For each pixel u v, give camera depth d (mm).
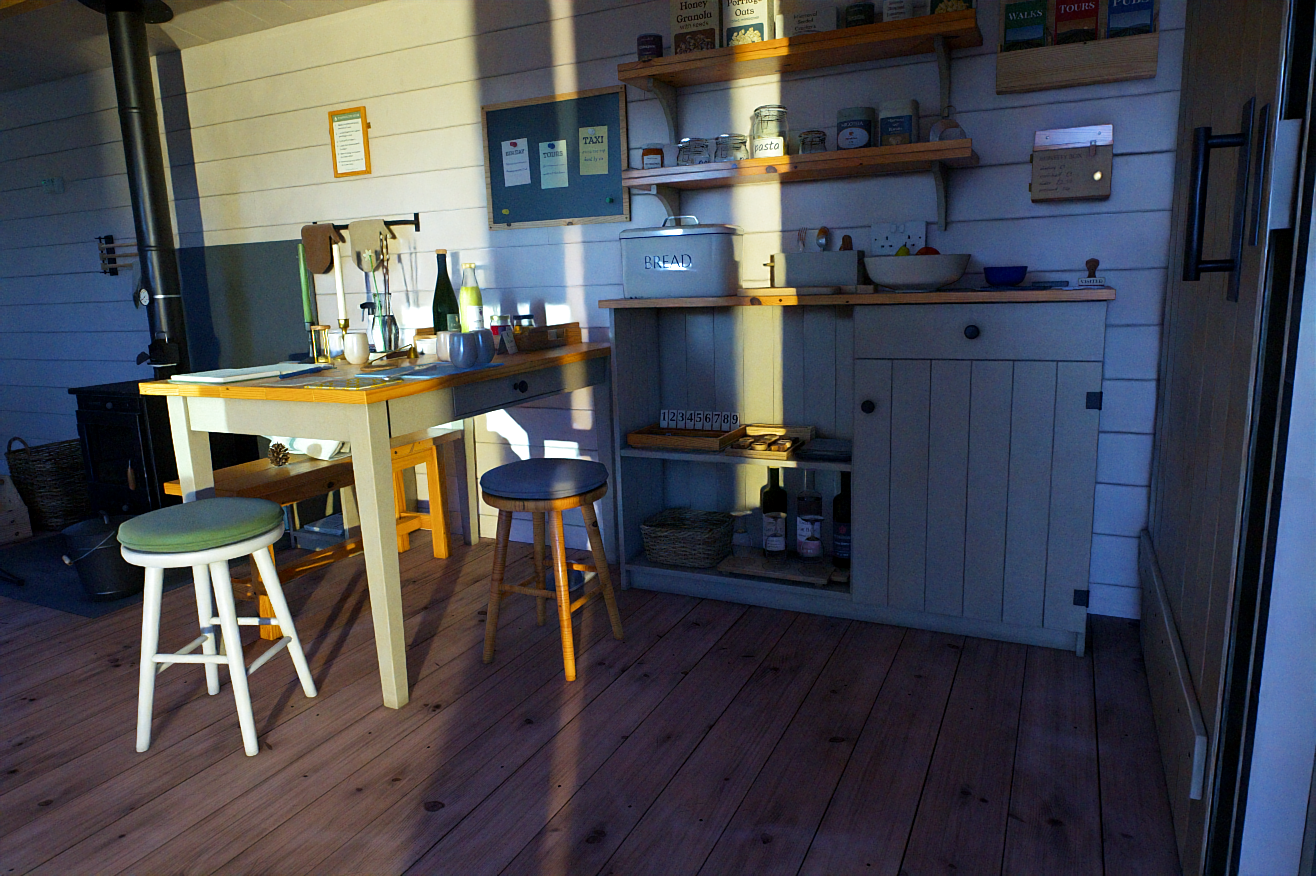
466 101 2914
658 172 2440
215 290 3605
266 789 1644
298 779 1674
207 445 2130
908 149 2133
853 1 2311
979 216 2272
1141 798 1520
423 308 3163
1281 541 1083
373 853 1448
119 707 1990
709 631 2309
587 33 2671
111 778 1698
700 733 1795
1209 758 1164
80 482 3568
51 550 3231
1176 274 1830
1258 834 1157
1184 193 1762
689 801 1564
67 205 3996
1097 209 2148
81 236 3991
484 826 1511
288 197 3360
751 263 2575
